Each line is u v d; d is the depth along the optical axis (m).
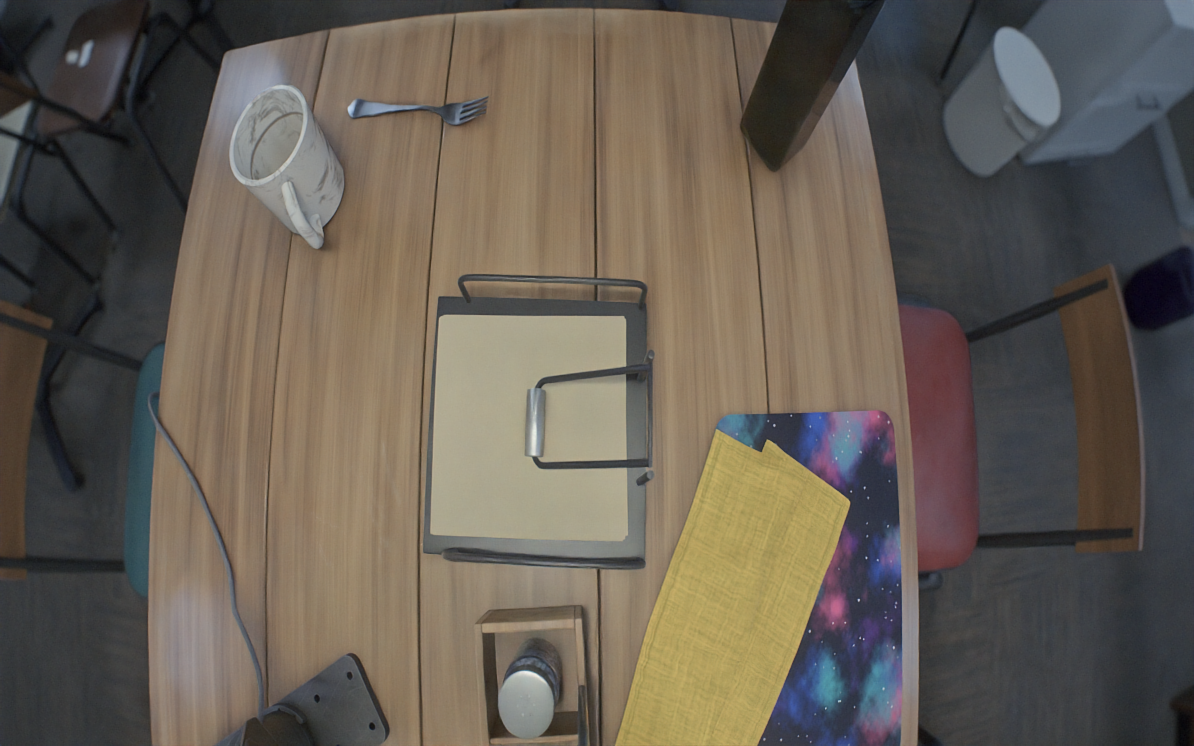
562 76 0.513
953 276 1.513
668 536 0.439
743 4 1.655
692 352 0.468
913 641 0.429
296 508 0.427
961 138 1.550
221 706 0.388
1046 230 1.579
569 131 0.501
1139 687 1.282
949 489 0.728
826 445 0.455
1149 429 1.464
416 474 0.438
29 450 1.258
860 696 0.416
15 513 0.491
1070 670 1.294
